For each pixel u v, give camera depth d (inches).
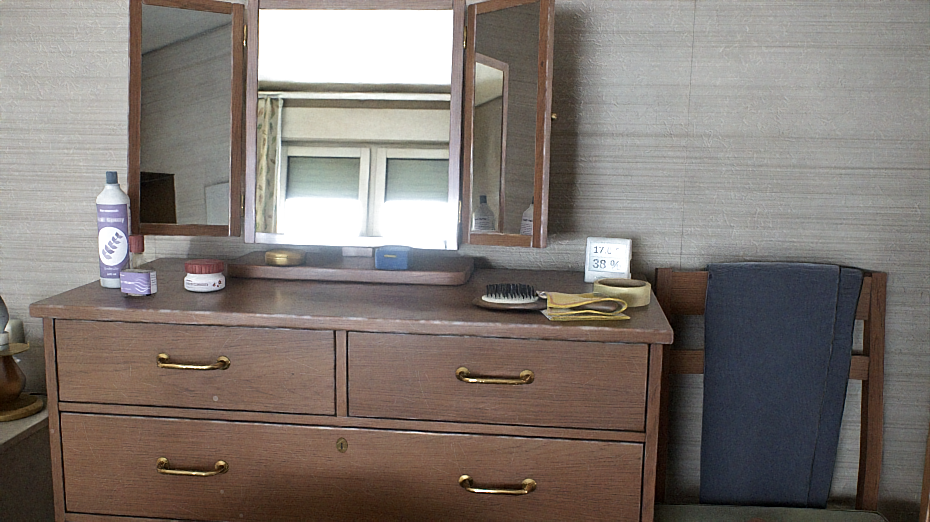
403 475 54.14
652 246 68.48
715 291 64.83
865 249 66.82
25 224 73.69
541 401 52.44
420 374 52.97
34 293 74.62
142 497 56.27
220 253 72.30
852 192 66.25
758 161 66.60
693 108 66.47
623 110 67.04
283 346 53.60
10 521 65.71
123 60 70.52
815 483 66.20
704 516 62.96
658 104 66.70
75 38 70.64
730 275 64.86
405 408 53.42
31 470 68.14
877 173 65.83
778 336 64.93
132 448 55.78
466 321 51.55
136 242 55.63
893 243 66.53
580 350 51.69
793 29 64.81
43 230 73.61
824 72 65.07
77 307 53.88
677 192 67.61
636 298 56.17
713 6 65.14
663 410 65.13
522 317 52.74
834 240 66.96
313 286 61.06
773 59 65.30
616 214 68.37
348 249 67.24
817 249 67.20
